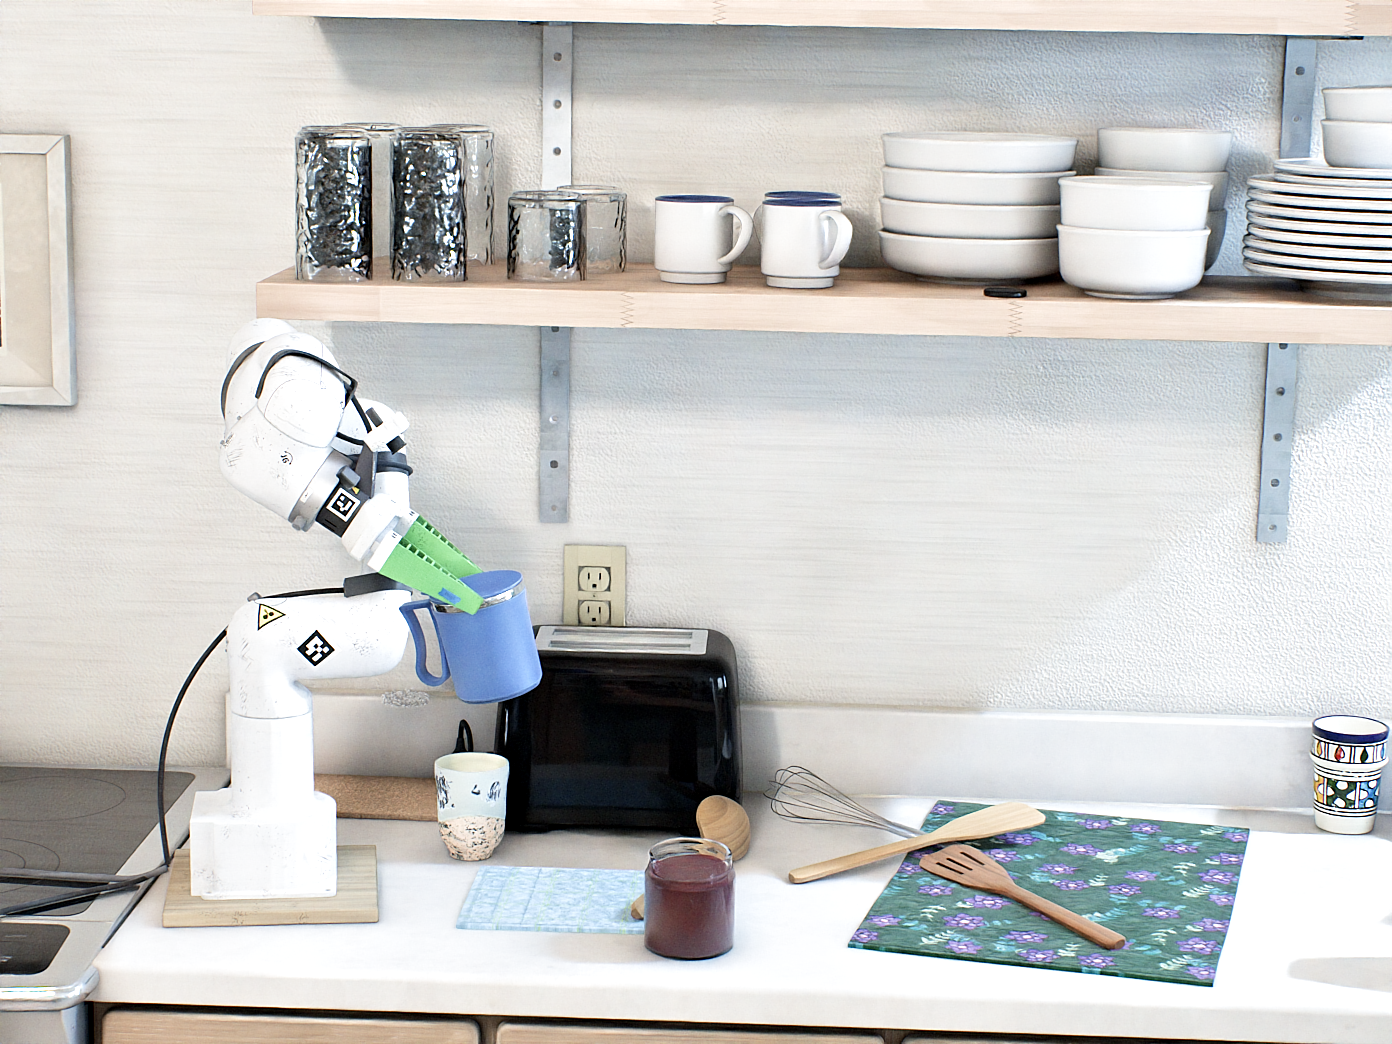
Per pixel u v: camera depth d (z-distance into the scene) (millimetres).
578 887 2707
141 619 3081
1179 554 3011
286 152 2974
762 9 2602
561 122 2949
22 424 3045
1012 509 3010
